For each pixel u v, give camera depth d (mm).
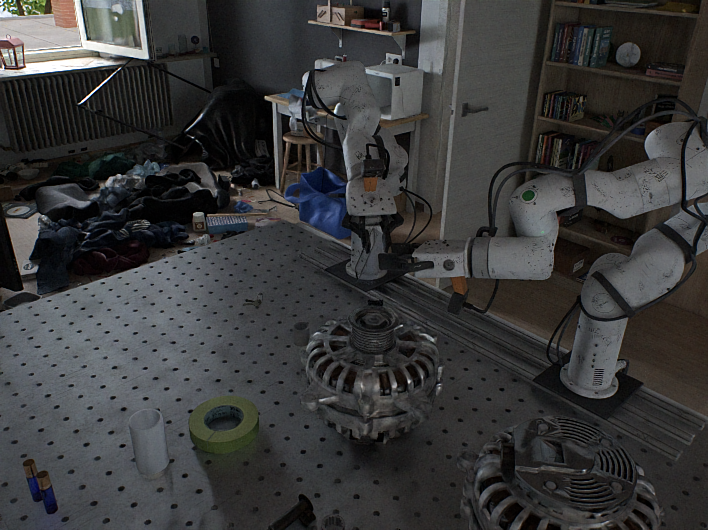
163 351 1544
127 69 5748
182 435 1295
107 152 5762
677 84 2896
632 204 1054
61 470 1195
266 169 5261
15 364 1485
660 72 2984
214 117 5387
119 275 1883
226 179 4994
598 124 3329
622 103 3371
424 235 4347
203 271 1917
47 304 1728
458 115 3190
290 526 1091
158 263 1957
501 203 3752
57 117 5471
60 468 1199
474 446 1274
